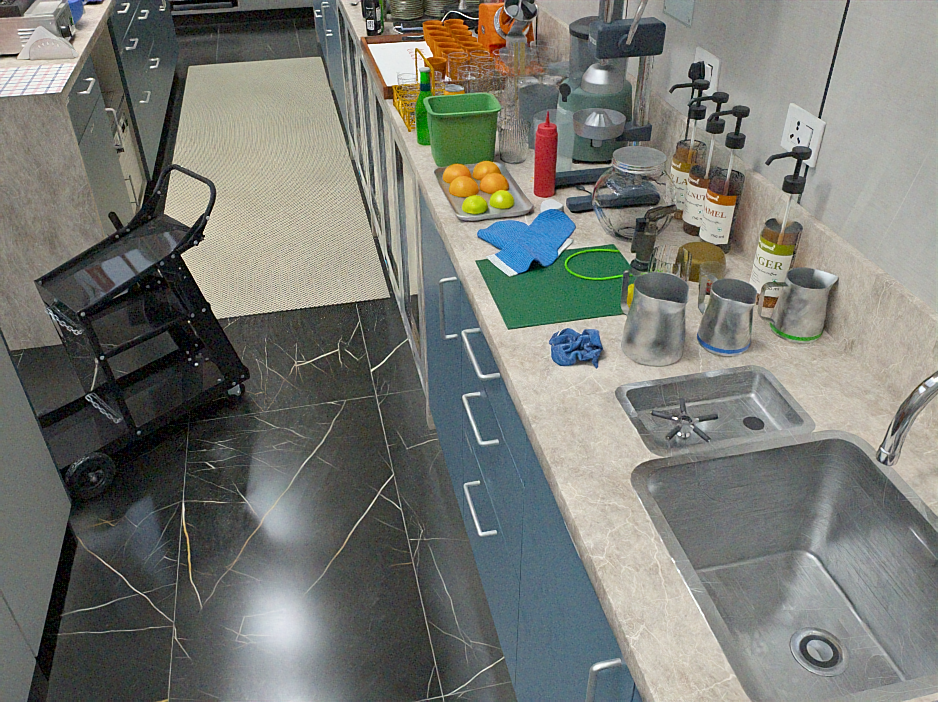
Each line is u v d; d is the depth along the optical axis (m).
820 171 1.507
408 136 2.340
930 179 1.248
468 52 2.696
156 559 2.326
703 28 1.848
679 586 1.051
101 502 2.509
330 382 2.991
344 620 2.156
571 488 1.195
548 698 1.533
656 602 1.031
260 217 4.082
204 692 1.990
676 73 2.003
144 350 3.164
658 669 0.955
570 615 1.293
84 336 2.350
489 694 1.981
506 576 1.779
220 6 7.127
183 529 2.417
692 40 1.904
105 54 3.818
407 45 3.063
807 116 1.507
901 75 1.277
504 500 1.686
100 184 3.110
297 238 3.896
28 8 3.045
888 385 1.372
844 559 1.329
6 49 2.986
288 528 2.418
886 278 1.350
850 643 1.267
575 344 1.453
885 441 0.996
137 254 2.495
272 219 4.062
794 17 1.519
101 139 3.230
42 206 2.878
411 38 3.161
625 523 1.139
